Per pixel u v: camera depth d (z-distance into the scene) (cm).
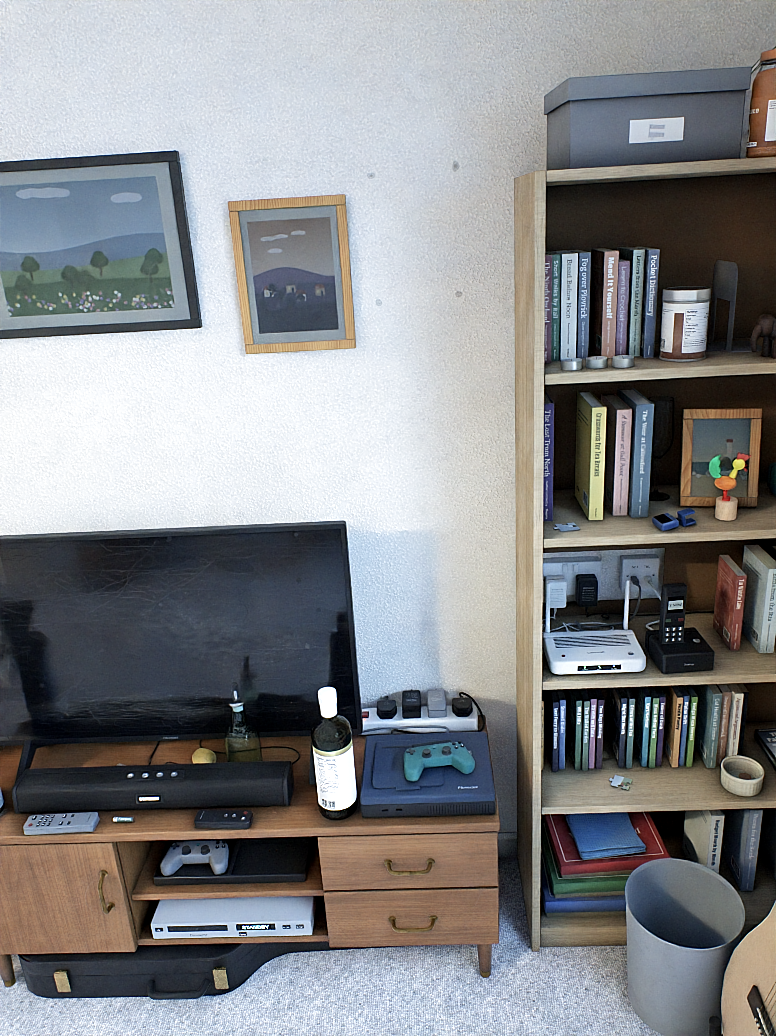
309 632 180.0
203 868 185.5
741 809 195.9
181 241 168.4
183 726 189.4
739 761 185.7
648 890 183.7
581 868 191.2
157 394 181.9
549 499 164.8
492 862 171.3
